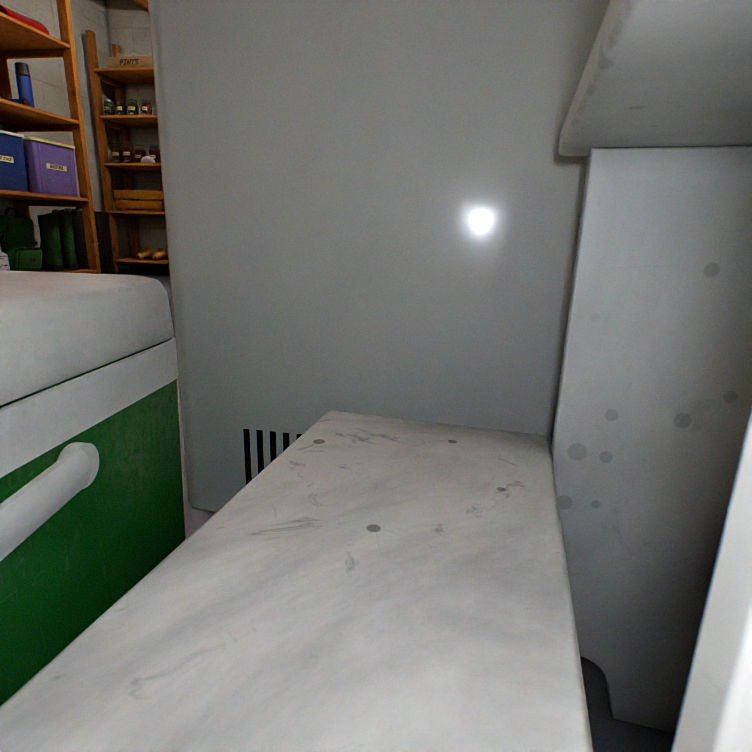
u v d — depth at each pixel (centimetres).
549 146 52.3
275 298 61.6
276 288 61.3
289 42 54.0
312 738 17.9
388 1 51.4
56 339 30.0
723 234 35.0
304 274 60.2
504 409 60.3
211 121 57.5
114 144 457.1
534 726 18.5
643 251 36.5
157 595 24.6
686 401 38.3
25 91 310.4
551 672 20.8
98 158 439.1
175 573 26.2
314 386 63.7
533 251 55.2
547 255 55.0
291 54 54.3
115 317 35.6
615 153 35.4
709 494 39.6
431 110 53.3
